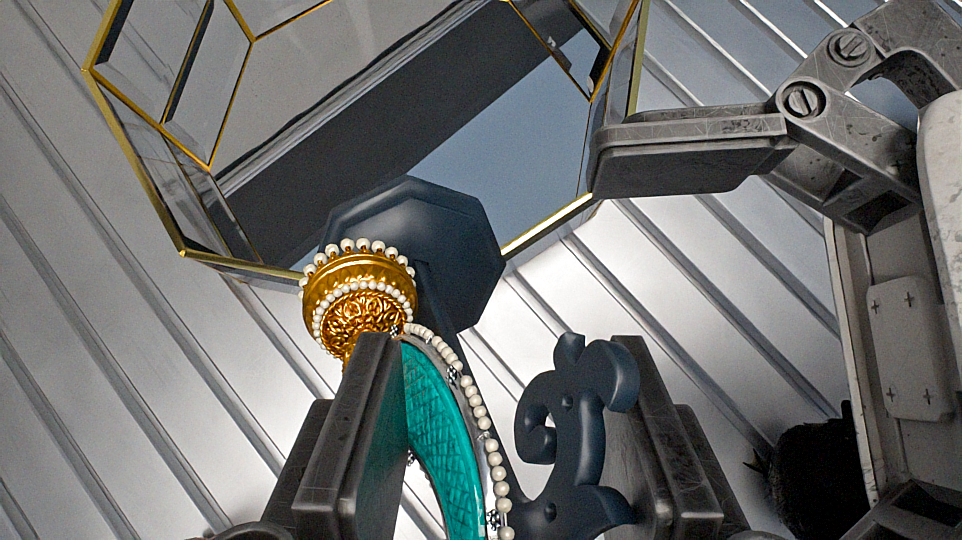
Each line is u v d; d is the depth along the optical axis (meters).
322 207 0.343
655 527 0.064
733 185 0.134
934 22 0.121
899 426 0.119
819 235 0.351
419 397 0.106
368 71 0.367
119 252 0.347
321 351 0.326
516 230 0.342
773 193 0.357
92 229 0.341
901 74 0.128
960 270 0.091
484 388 0.323
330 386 0.321
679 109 0.122
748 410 0.323
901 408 0.112
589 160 0.131
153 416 0.326
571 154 0.355
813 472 0.262
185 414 0.315
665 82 0.385
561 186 0.349
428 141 0.355
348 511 0.064
